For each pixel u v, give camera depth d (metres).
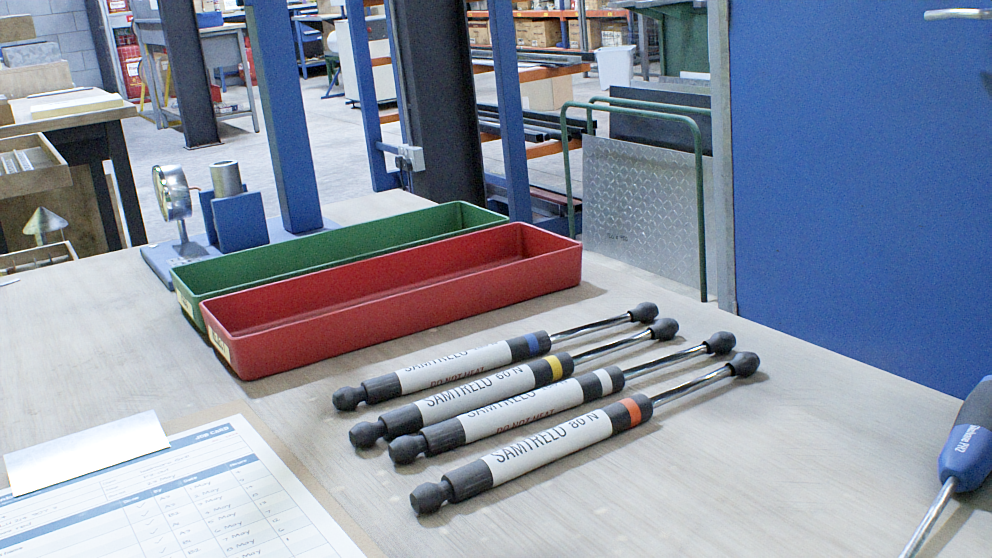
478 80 10.007
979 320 1.843
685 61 6.051
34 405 0.763
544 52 4.306
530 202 4.095
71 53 11.285
